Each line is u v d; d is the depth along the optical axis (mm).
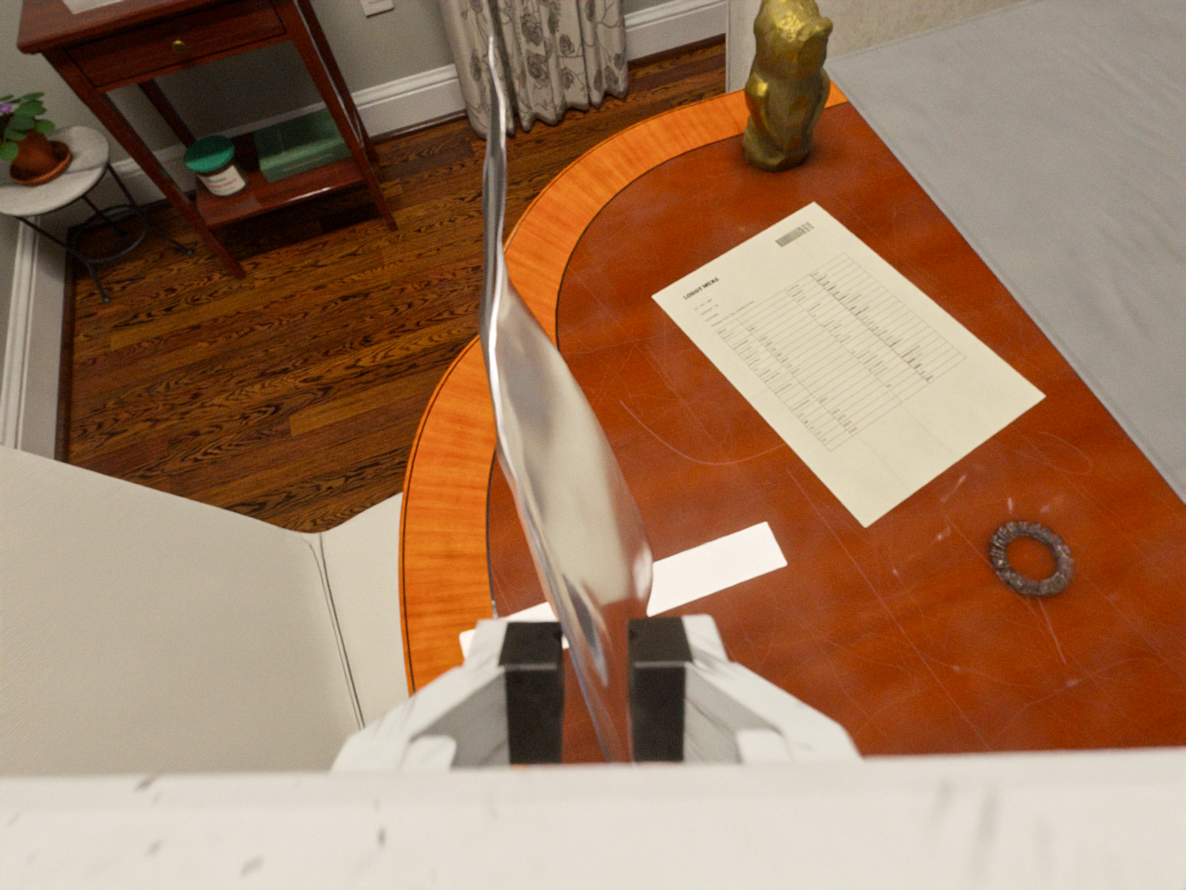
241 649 553
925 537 415
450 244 1595
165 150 1631
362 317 1512
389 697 656
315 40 1454
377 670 669
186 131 1524
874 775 64
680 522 431
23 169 1348
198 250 1650
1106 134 560
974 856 54
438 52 1661
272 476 1340
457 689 91
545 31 1541
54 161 1369
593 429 207
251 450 1372
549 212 567
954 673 378
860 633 391
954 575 403
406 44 1619
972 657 381
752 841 56
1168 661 372
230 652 541
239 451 1373
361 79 1653
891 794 61
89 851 55
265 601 611
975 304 492
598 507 185
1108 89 585
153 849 55
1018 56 614
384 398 1406
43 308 1503
